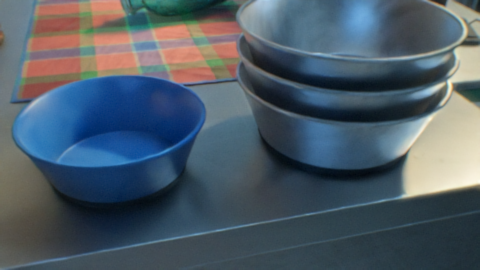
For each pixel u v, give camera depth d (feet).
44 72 1.738
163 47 1.939
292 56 1.066
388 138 1.147
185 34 2.059
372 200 1.162
